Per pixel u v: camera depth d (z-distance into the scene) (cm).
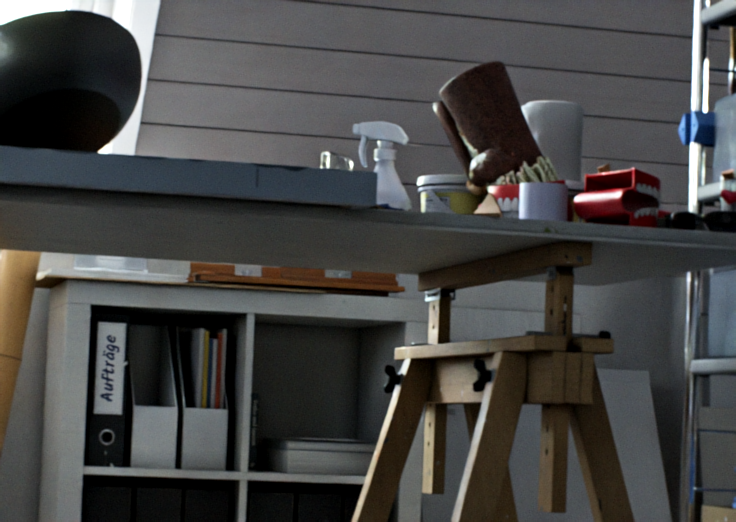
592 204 275.7
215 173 249.3
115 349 418.7
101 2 444.9
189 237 288.0
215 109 436.5
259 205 256.4
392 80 438.2
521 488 450.6
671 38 441.4
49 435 434.2
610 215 274.3
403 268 327.9
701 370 335.0
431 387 323.1
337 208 258.8
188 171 248.5
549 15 432.7
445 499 441.2
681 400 488.4
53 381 432.0
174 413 422.8
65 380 412.7
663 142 460.7
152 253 319.1
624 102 451.4
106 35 260.3
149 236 289.1
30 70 255.6
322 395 466.9
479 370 277.5
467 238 271.8
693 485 338.9
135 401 445.7
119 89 262.9
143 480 456.0
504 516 327.5
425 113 445.4
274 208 256.8
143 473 416.0
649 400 470.4
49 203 250.1
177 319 459.6
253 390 463.1
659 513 455.8
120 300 416.2
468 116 310.3
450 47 434.5
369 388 457.7
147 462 420.9
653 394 486.7
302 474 424.5
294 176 251.4
